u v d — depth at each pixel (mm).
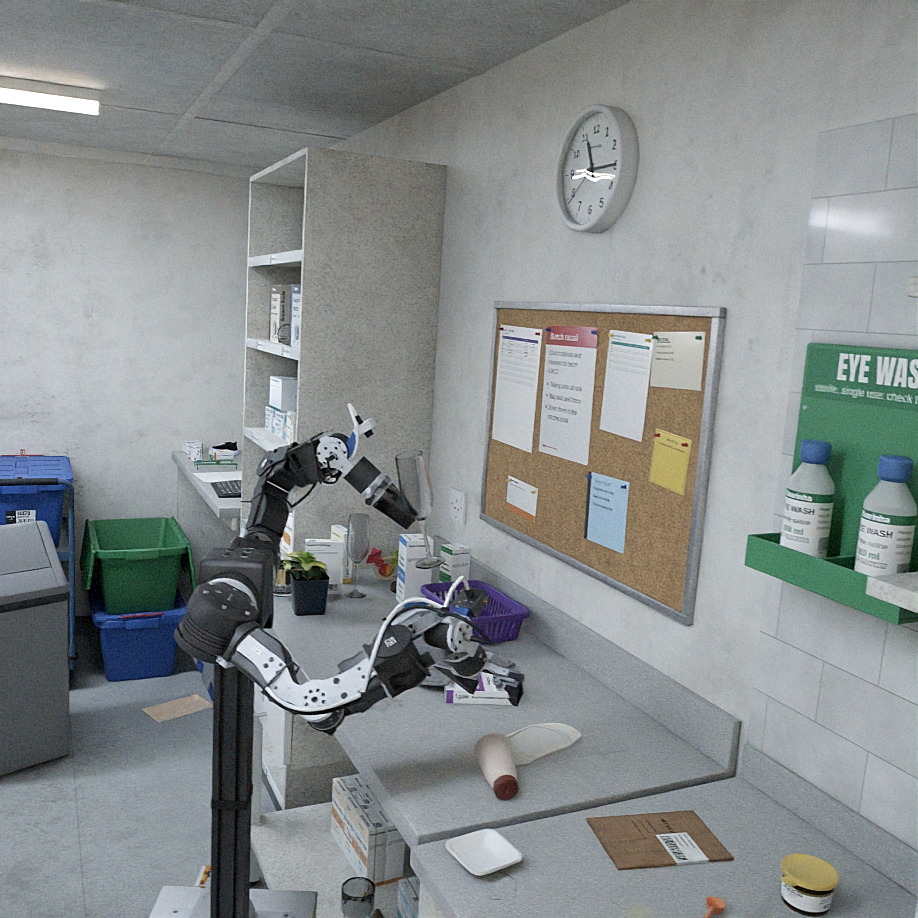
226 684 1532
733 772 1537
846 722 1317
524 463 2185
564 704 1759
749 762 1491
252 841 2449
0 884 2486
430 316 2661
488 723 1655
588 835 1310
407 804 1363
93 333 4161
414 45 2186
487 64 2312
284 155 3918
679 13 1656
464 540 2523
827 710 1349
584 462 1941
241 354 4468
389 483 1673
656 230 1727
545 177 2102
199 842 2752
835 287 1329
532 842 1283
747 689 1514
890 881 1237
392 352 2630
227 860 1584
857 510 1282
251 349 3179
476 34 2070
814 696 1372
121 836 2753
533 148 2152
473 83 2444
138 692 3774
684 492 1643
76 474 4232
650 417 1732
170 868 2614
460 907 1130
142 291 4221
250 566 1485
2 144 3831
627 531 1804
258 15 2027
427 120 2735
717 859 1260
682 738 1639
